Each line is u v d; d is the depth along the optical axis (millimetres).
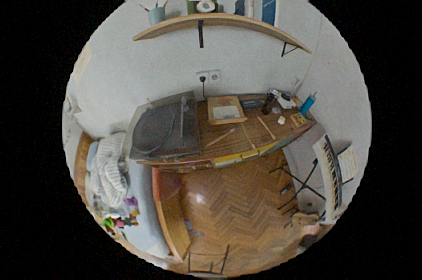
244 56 395
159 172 551
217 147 408
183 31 226
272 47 327
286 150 994
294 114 496
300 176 670
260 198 730
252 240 329
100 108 305
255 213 613
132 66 265
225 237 420
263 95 649
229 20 148
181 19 109
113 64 170
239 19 129
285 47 302
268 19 128
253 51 365
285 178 824
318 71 313
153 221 273
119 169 361
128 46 156
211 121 454
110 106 368
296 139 754
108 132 575
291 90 665
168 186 579
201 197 785
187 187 853
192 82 495
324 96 344
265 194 751
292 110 553
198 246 295
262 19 160
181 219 513
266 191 773
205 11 110
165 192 507
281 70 475
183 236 324
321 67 257
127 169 435
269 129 456
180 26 167
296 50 299
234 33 272
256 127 467
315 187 370
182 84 489
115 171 301
